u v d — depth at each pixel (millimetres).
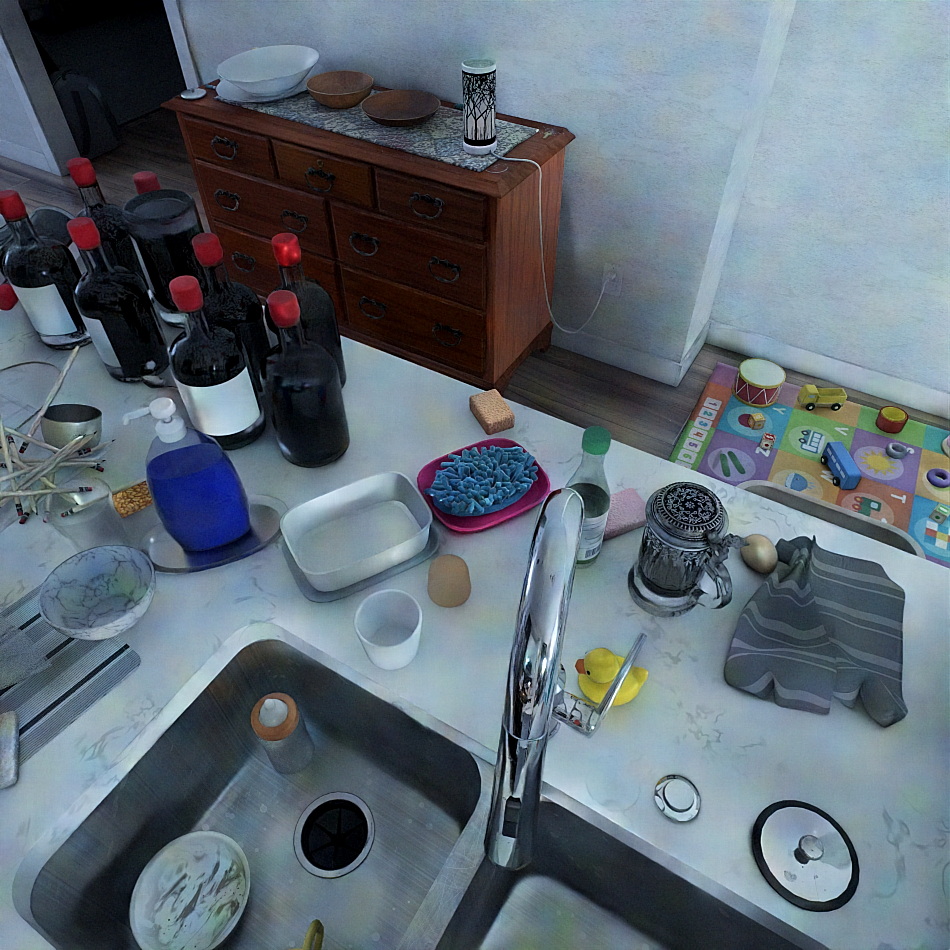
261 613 927
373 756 1030
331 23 2451
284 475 1094
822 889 702
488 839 537
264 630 932
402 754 975
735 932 769
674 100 2038
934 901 701
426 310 2411
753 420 2464
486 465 1057
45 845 753
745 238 2508
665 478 1087
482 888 818
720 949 816
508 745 470
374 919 903
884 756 798
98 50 5326
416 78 2416
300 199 2388
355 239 2373
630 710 835
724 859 727
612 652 887
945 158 2063
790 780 780
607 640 898
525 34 2137
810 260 2441
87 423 1072
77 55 5250
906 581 958
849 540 1005
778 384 2496
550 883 927
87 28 5698
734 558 985
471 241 2141
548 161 2198
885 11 1925
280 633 929
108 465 1110
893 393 2572
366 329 2638
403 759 985
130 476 1094
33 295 1220
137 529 1023
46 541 1009
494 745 808
